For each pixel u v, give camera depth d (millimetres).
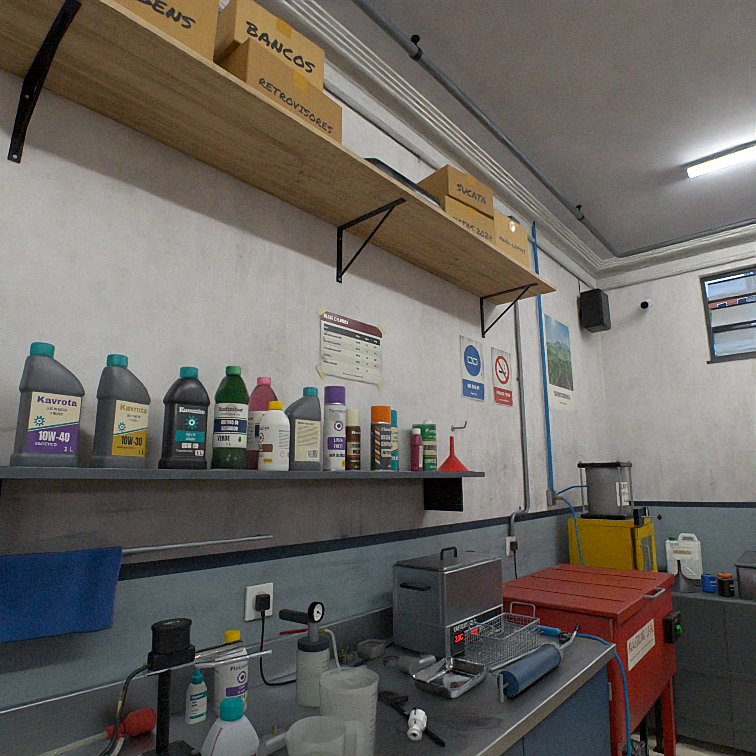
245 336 1398
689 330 3366
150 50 984
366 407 1729
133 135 1222
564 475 2921
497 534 2268
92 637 1009
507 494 2384
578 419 3204
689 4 1635
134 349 1161
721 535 3071
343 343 1681
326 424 1446
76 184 1106
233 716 723
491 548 2214
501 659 1417
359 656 1450
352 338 1717
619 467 2594
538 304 2917
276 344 1476
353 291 1758
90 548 1033
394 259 1961
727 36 1756
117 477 908
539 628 1647
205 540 1229
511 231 2094
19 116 1027
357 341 1735
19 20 897
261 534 1324
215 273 1352
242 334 1392
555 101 2123
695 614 2531
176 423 1084
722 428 3155
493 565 1646
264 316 1457
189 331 1273
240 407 1172
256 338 1425
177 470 996
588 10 1678
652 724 2575
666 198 2875
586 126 2277
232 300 1382
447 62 1920
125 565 1080
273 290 1494
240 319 1393
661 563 3274
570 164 2570
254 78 1168
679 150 2433
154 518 1143
